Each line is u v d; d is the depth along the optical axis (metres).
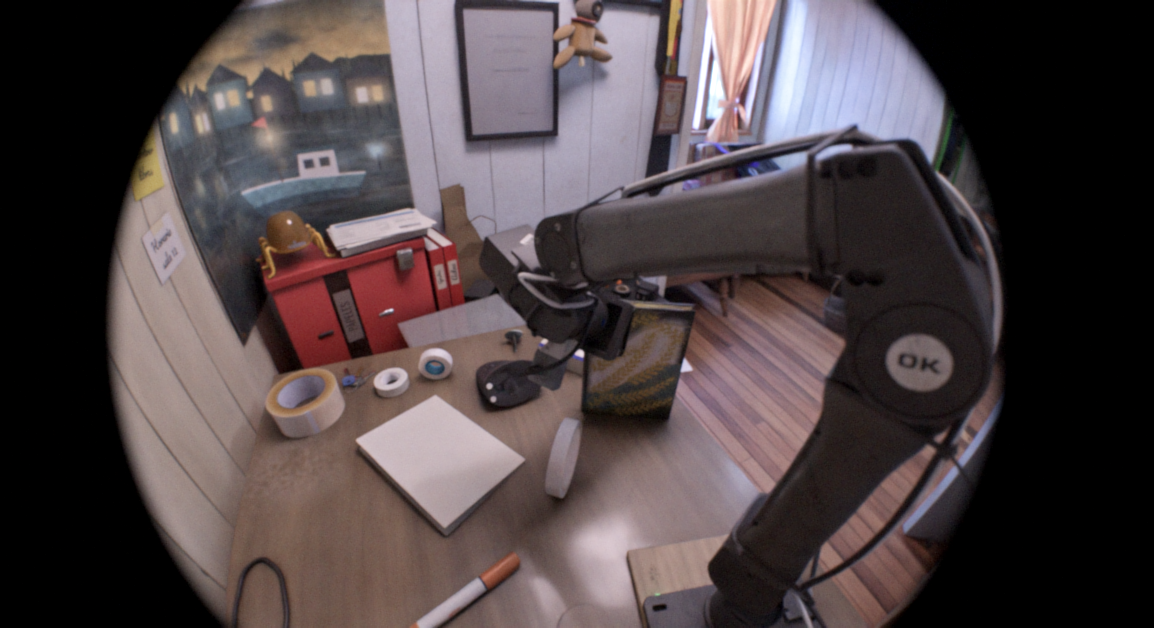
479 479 0.527
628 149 1.159
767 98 2.630
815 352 1.966
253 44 0.690
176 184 0.523
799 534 0.245
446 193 1.004
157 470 0.384
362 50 0.796
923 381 0.147
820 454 0.215
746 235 0.201
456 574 0.431
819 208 0.167
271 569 0.416
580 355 0.712
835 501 0.216
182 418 0.468
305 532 0.461
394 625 0.380
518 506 0.505
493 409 0.647
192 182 0.577
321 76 0.792
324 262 0.785
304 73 0.775
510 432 0.608
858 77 1.981
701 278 2.016
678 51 1.018
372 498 0.508
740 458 1.433
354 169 0.923
